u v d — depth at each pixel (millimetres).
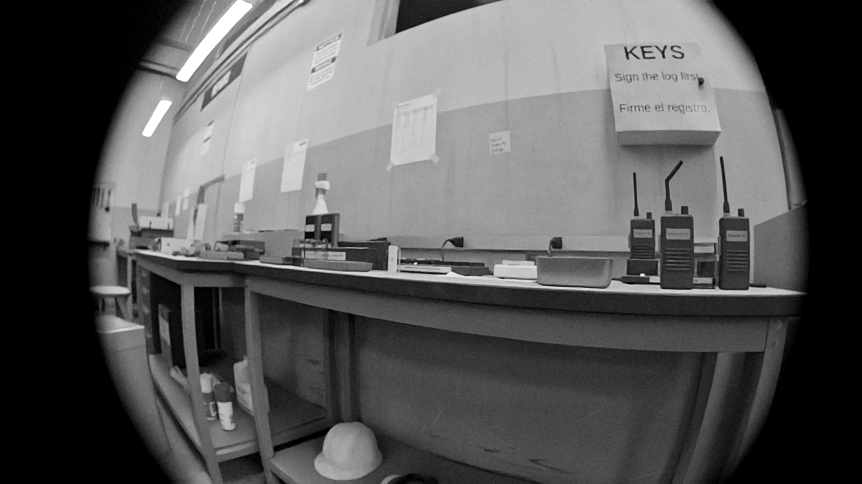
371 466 1012
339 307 739
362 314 702
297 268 793
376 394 1362
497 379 1098
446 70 1265
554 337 502
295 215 1702
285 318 1717
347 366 1343
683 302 380
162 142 3828
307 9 1930
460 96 1226
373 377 1373
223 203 2266
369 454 1026
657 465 789
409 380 1278
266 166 1919
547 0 1049
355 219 1461
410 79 1356
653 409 829
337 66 1631
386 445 1204
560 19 1025
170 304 1732
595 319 472
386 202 1376
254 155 2029
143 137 3497
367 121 1467
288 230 1517
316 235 1123
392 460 1093
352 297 718
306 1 1935
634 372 875
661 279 462
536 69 1074
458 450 1153
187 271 870
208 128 2709
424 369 1245
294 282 832
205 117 2841
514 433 1051
